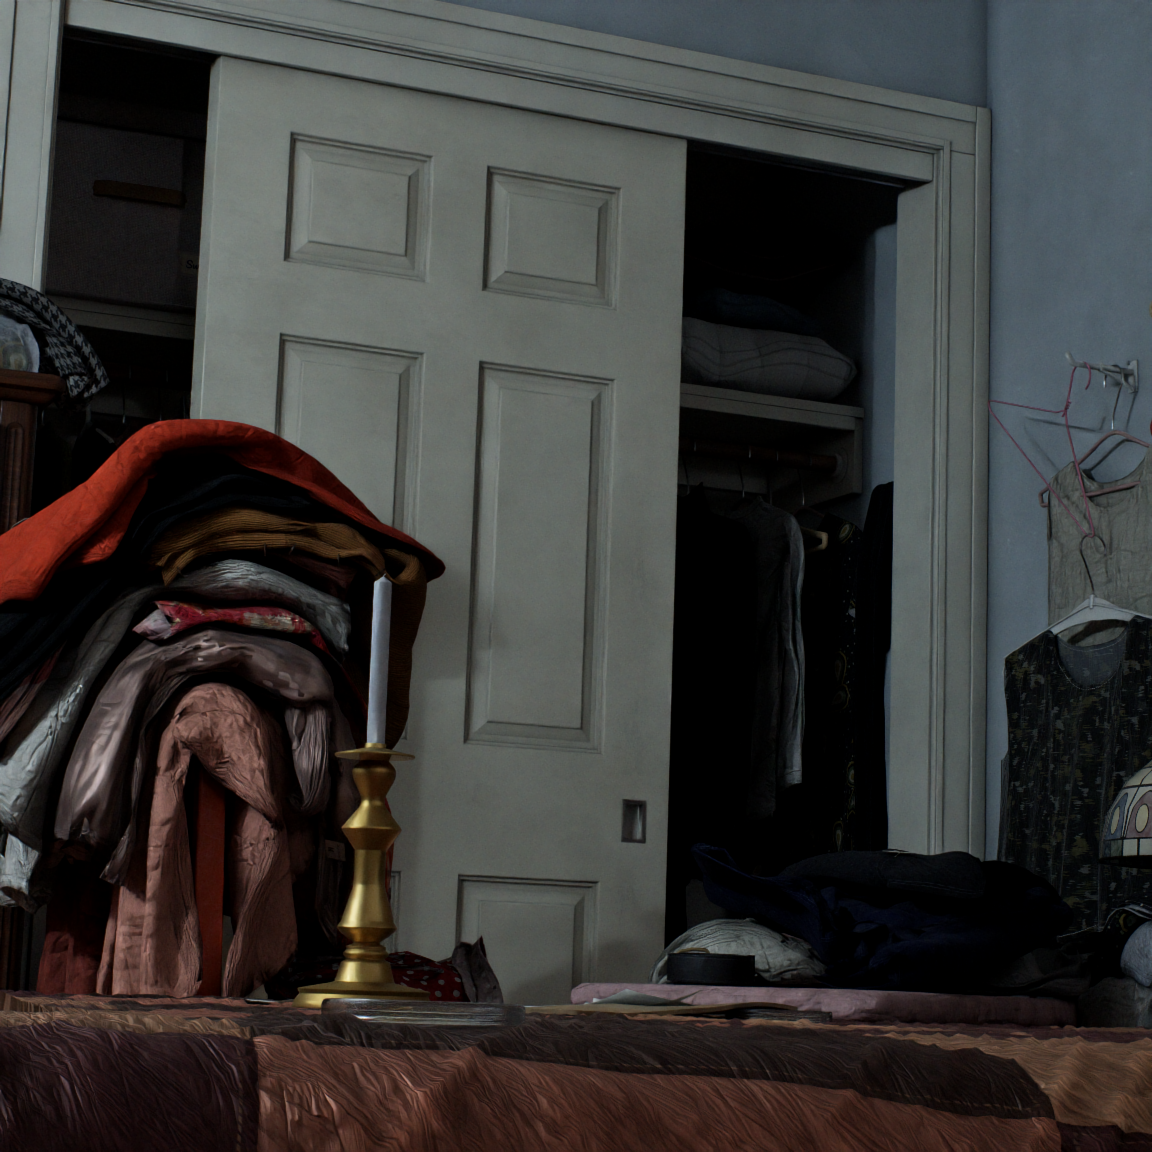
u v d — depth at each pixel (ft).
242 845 9.168
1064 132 14.090
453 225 13.463
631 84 13.868
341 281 13.168
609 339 13.741
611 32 13.920
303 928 10.030
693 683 14.526
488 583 13.294
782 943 9.799
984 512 14.401
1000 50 14.771
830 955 9.453
